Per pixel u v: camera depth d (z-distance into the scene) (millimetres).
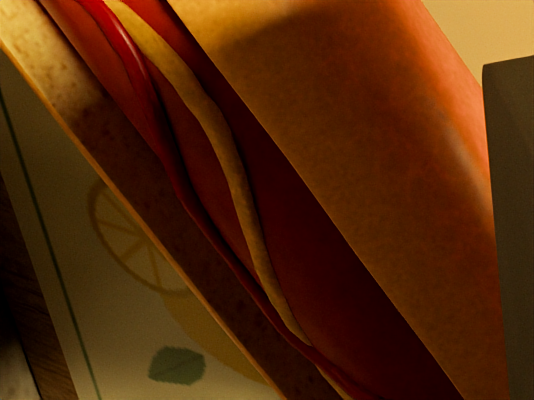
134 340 225
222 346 208
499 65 84
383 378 133
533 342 86
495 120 85
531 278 81
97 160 141
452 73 125
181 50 123
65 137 198
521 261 84
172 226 144
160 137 128
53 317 238
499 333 124
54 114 140
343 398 140
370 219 121
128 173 142
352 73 118
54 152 202
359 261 129
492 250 123
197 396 224
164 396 231
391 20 121
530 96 78
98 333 231
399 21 121
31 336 250
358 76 118
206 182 130
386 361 132
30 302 241
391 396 134
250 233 130
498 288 123
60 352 247
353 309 130
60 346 245
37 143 204
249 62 117
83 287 224
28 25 139
